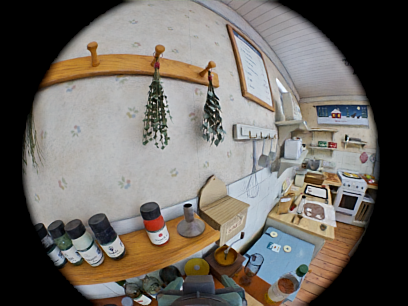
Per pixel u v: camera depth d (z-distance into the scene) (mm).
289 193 1008
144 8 115
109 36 113
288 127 651
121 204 221
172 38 217
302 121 497
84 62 98
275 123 666
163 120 191
